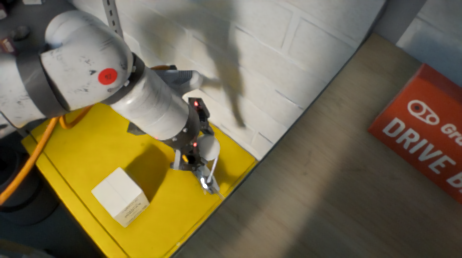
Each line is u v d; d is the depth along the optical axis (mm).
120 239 612
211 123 817
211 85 692
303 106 517
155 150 750
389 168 211
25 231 1392
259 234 175
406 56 300
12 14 947
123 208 553
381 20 305
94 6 882
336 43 379
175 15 603
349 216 186
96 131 764
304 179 200
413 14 274
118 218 563
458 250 177
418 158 204
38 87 201
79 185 672
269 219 181
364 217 187
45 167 691
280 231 177
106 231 625
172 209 666
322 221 183
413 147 202
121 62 232
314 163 208
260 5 428
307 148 215
